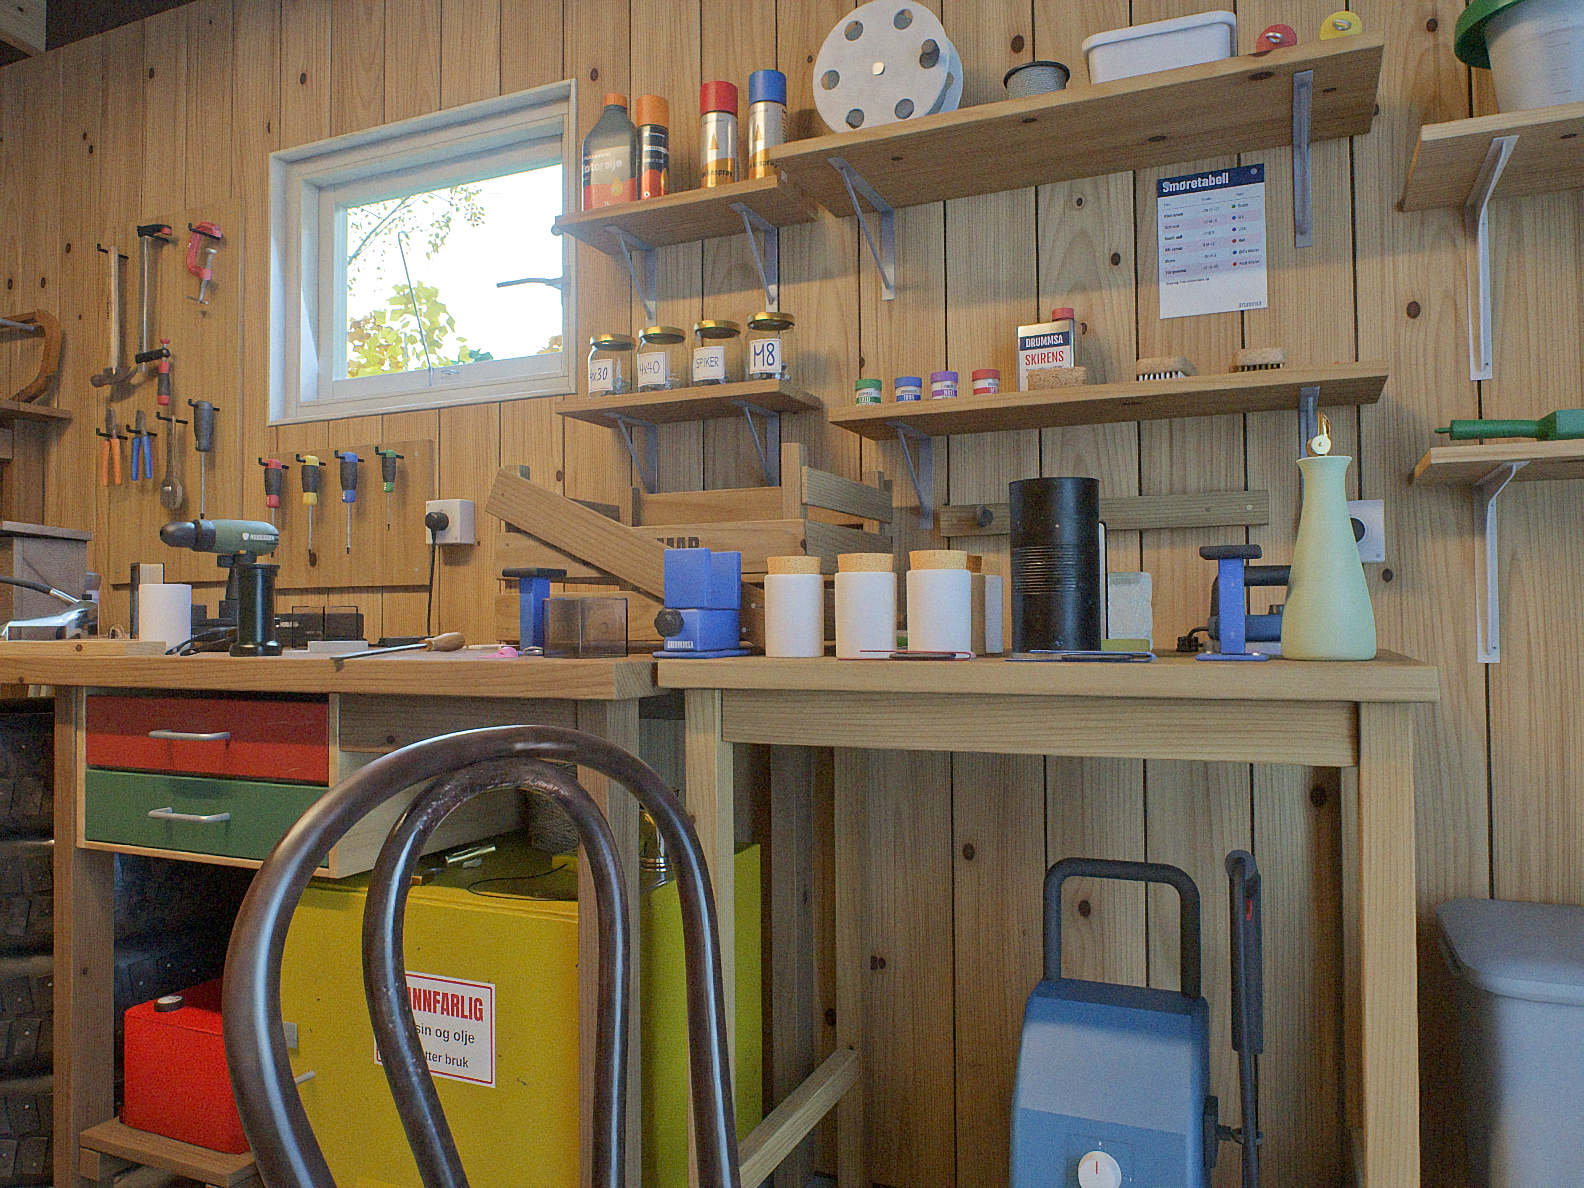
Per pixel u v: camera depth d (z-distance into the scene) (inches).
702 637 54.47
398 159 92.19
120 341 102.25
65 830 67.69
